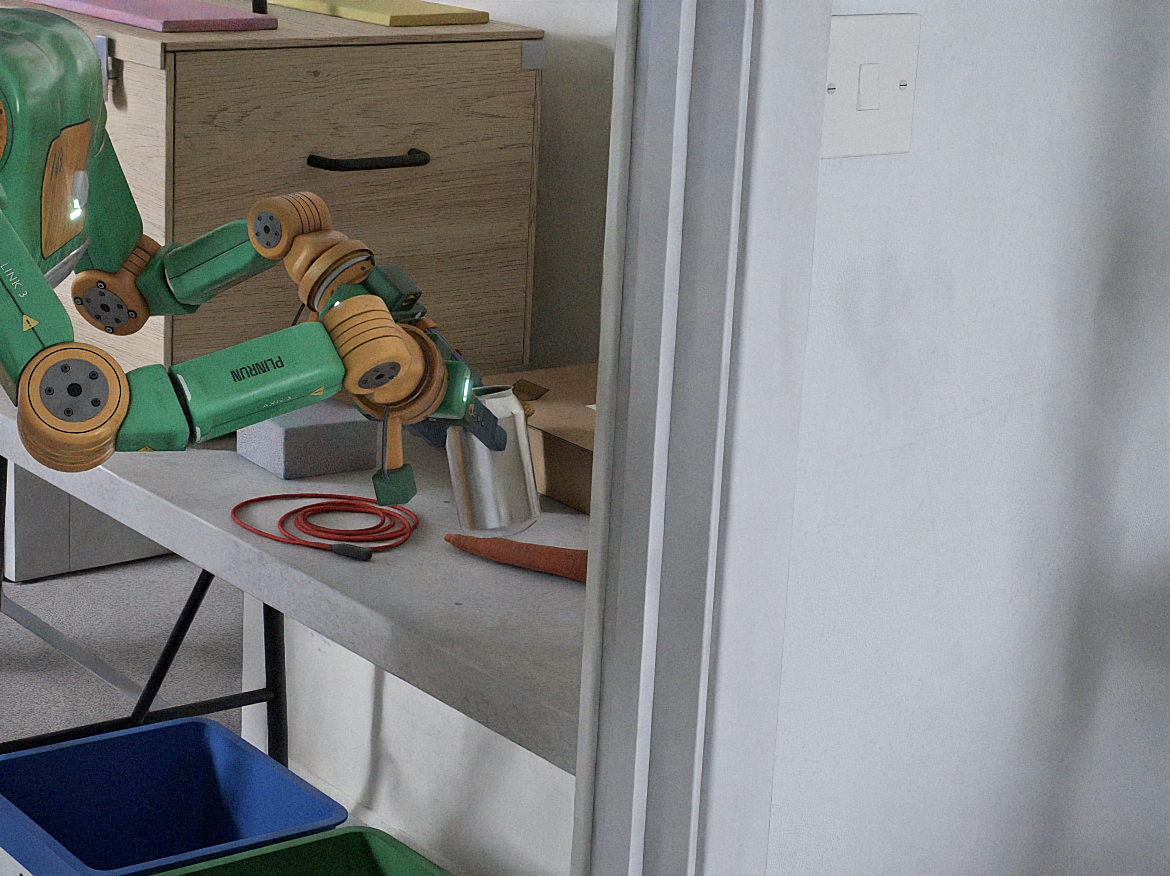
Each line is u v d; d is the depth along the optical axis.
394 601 2.023
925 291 1.607
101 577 4.322
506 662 1.901
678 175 1.515
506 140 2.597
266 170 2.424
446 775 3.053
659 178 1.521
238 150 2.399
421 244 2.560
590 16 2.650
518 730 1.856
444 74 2.528
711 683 1.569
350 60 2.454
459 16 2.597
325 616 2.058
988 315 1.649
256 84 2.394
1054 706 1.791
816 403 1.571
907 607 1.669
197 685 3.853
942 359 1.632
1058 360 1.703
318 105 2.443
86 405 1.632
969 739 1.742
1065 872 1.846
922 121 1.569
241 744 2.937
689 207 1.520
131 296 2.158
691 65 1.501
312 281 2.029
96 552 4.342
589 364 2.574
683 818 1.598
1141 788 1.879
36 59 1.809
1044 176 1.650
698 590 1.558
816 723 1.642
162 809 2.998
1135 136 1.696
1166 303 1.759
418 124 2.523
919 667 1.691
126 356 2.460
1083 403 1.730
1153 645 1.846
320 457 2.354
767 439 1.533
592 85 2.661
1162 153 1.718
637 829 1.627
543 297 2.776
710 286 1.514
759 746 1.594
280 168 2.433
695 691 1.573
